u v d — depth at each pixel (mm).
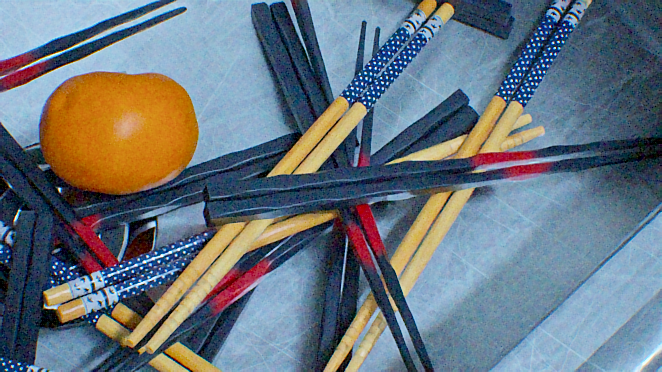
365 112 865
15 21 921
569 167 865
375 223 828
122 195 868
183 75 908
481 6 905
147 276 812
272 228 833
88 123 825
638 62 910
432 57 912
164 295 785
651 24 909
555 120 897
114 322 830
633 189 881
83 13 923
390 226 873
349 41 916
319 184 824
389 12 923
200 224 874
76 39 872
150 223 872
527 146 891
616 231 872
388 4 925
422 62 911
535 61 911
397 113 899
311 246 869
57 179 884
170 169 842
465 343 848
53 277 862
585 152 873
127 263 813
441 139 881
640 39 915
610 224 873
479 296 858
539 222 874
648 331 645
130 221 868
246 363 844
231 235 809
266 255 848
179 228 873
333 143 849
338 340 824
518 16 922
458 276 862
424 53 913
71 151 829
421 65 910
